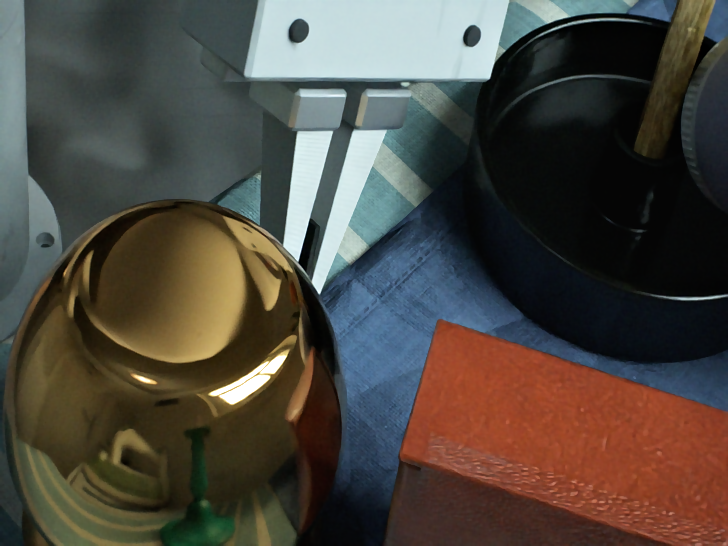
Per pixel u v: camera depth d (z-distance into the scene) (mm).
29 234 787
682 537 412
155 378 399
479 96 566
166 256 422
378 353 535
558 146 590
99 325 406
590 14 599
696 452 429
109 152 840
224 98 875
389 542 444
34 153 832
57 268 423
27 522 477
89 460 405
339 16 456
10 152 707
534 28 646
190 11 465
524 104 601
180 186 833
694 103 535
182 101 869
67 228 806
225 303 415
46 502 419
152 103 865
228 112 869
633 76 616
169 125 857
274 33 444
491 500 418
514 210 535
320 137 484
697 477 424
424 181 588
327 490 439
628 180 557
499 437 424
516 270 545
